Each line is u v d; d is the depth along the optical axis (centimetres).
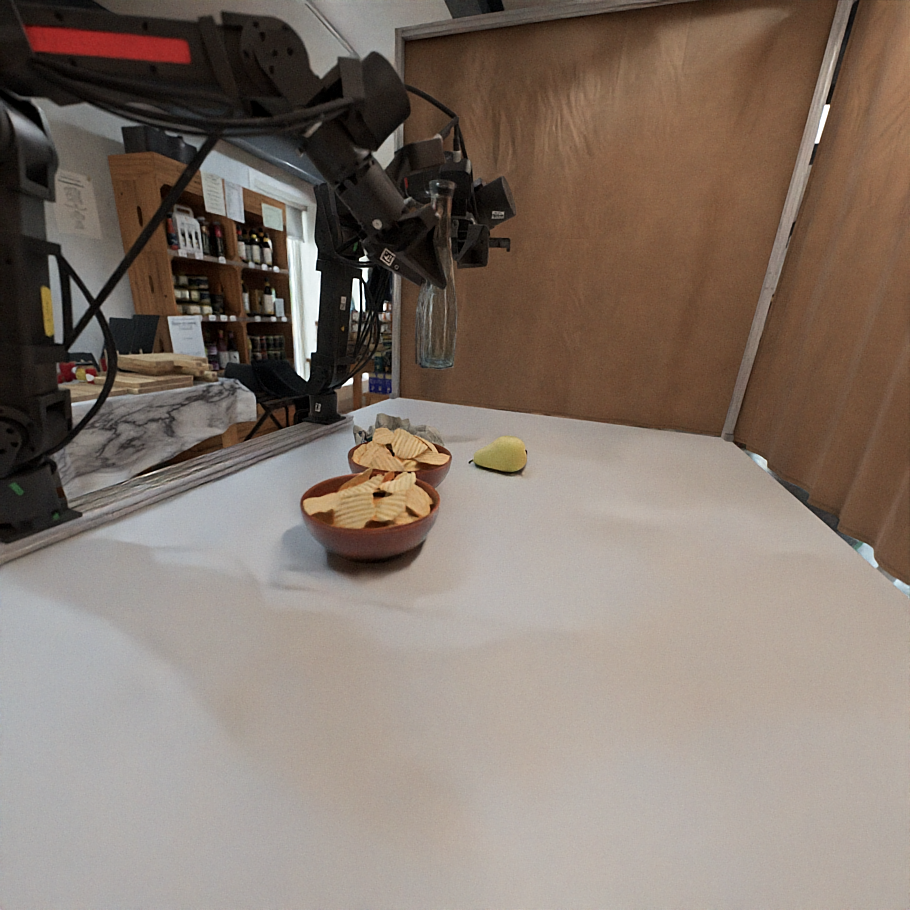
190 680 30.1
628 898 19.9
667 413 114.8
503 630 36.9
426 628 36.6
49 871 19.5
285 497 60.2
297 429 87.1
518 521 57.2
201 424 199.6
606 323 111.8
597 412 119.2
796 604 42.8
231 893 19.2
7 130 32.9
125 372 205.8
